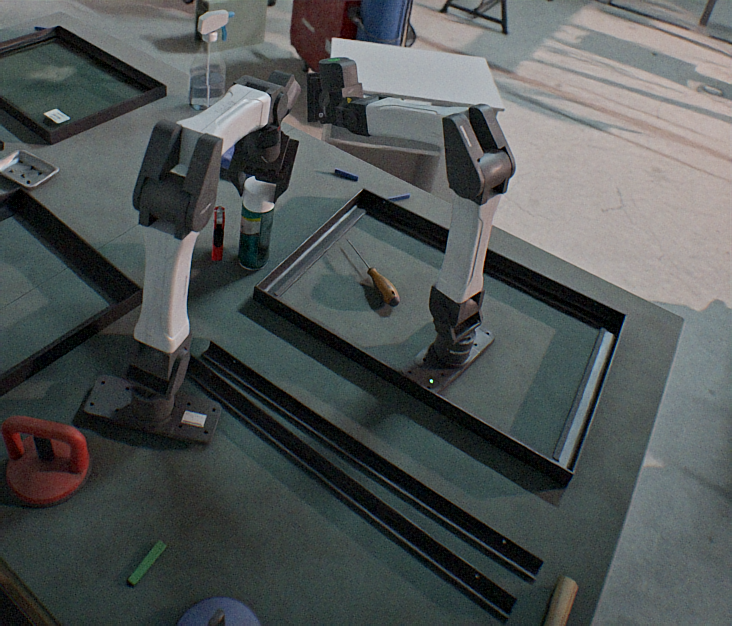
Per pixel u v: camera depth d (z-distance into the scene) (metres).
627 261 2.771
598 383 1.149
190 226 0.834
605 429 1.073
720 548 1.733
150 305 0.902
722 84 4.538
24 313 1.135
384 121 1.117
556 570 0.867
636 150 3.594
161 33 4.130
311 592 0.812
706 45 5.174
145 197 0.845
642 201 3.173
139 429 0.971
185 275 0.912
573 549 0.895
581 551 0.893
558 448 1.027
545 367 1.174
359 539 0.878
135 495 0.892
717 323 2.505
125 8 4.394
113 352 1.092
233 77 3.750
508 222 2.909
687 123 3.952
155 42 4.011
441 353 1.132
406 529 0.893
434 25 4.798
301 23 3.750
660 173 3.417
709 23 5.662
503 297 1.317
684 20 5.640
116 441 0.957
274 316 1.205
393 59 2.475
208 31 1.686
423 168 2.658
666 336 1.271
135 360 0.941
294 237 1.397
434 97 2.254
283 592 0.808
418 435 1.028
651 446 2.002
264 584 0.814
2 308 1.139
